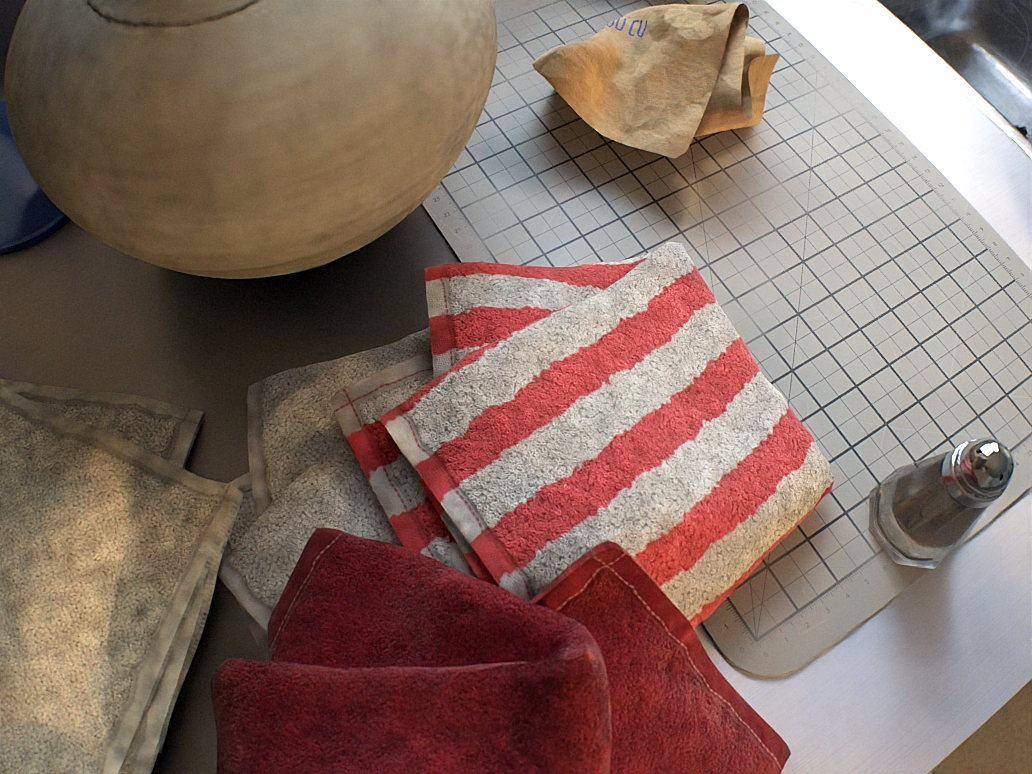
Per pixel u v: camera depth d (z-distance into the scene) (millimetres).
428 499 364
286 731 319
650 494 347
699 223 486
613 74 491
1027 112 888
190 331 451
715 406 387
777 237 483
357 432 377
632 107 482
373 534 369
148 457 390
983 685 368
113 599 355
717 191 497
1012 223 497
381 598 346
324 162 324
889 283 470
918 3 870
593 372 374
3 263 471
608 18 566
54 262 471
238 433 424
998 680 369
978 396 437
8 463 383
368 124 327
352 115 323
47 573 350
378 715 314
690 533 348
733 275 470
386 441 375
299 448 396
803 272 472
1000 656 375
